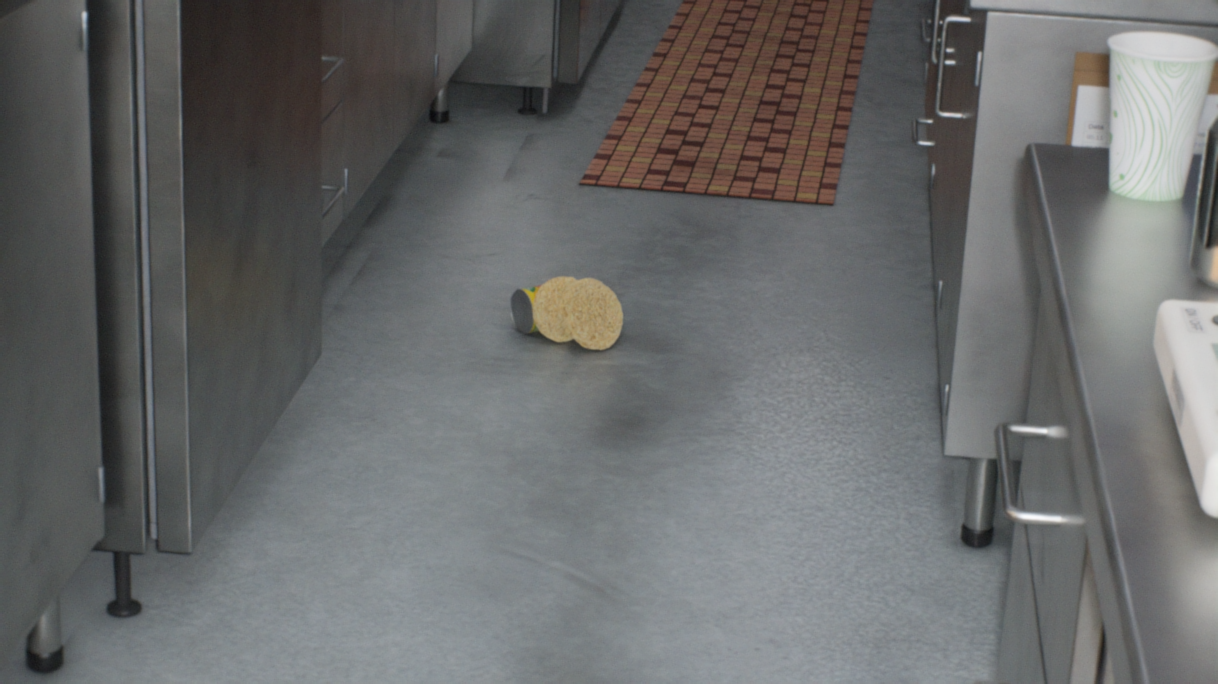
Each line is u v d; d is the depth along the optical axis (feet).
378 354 12.475
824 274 14.051
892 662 9.457
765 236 14.705
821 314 13.374
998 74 9.628
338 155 12.695
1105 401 4.315
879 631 9.709
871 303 13.591
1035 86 9.628
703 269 14.041
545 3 16.781
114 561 9.505
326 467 11.048
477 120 17.017
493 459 11.223
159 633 9.419
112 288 8.894
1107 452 4.085
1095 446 4.116
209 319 9.242
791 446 11.530
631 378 12.303
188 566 10.000
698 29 20.059
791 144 16.712
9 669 9.083
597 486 10.977
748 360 12.627
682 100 17.754
